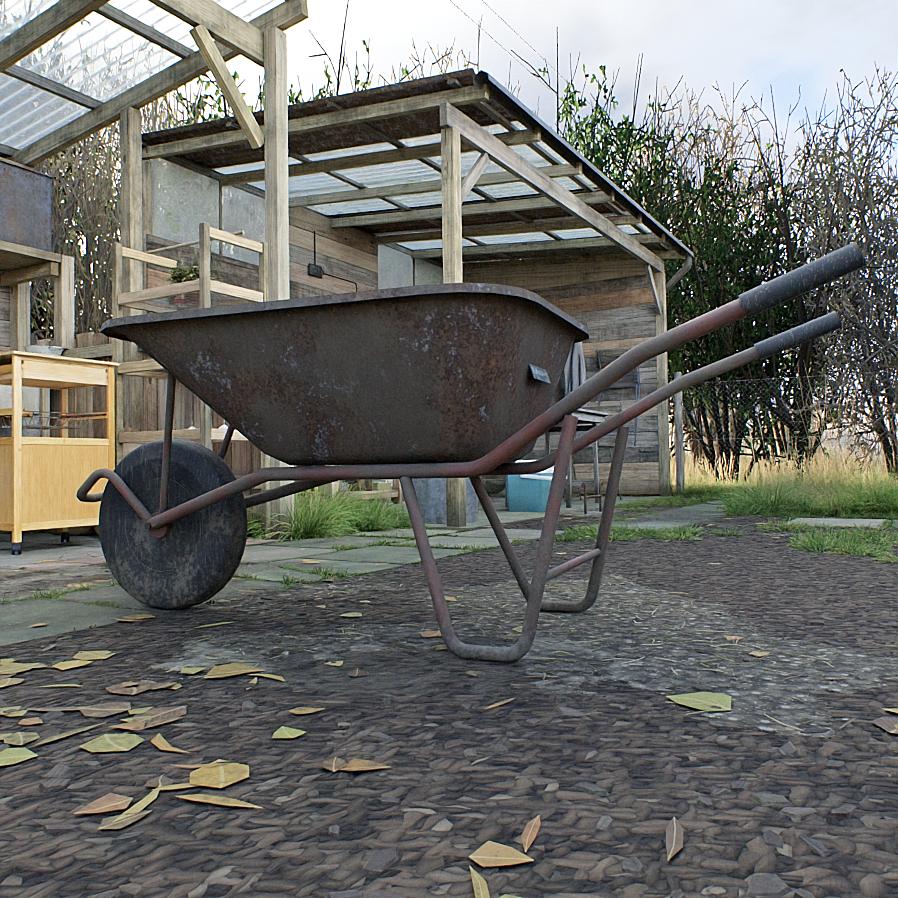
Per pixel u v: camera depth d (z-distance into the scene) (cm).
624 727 95.4
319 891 59.5
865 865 62.1
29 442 310.0
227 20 342.6
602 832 68.4
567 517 472.7
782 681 114.1
